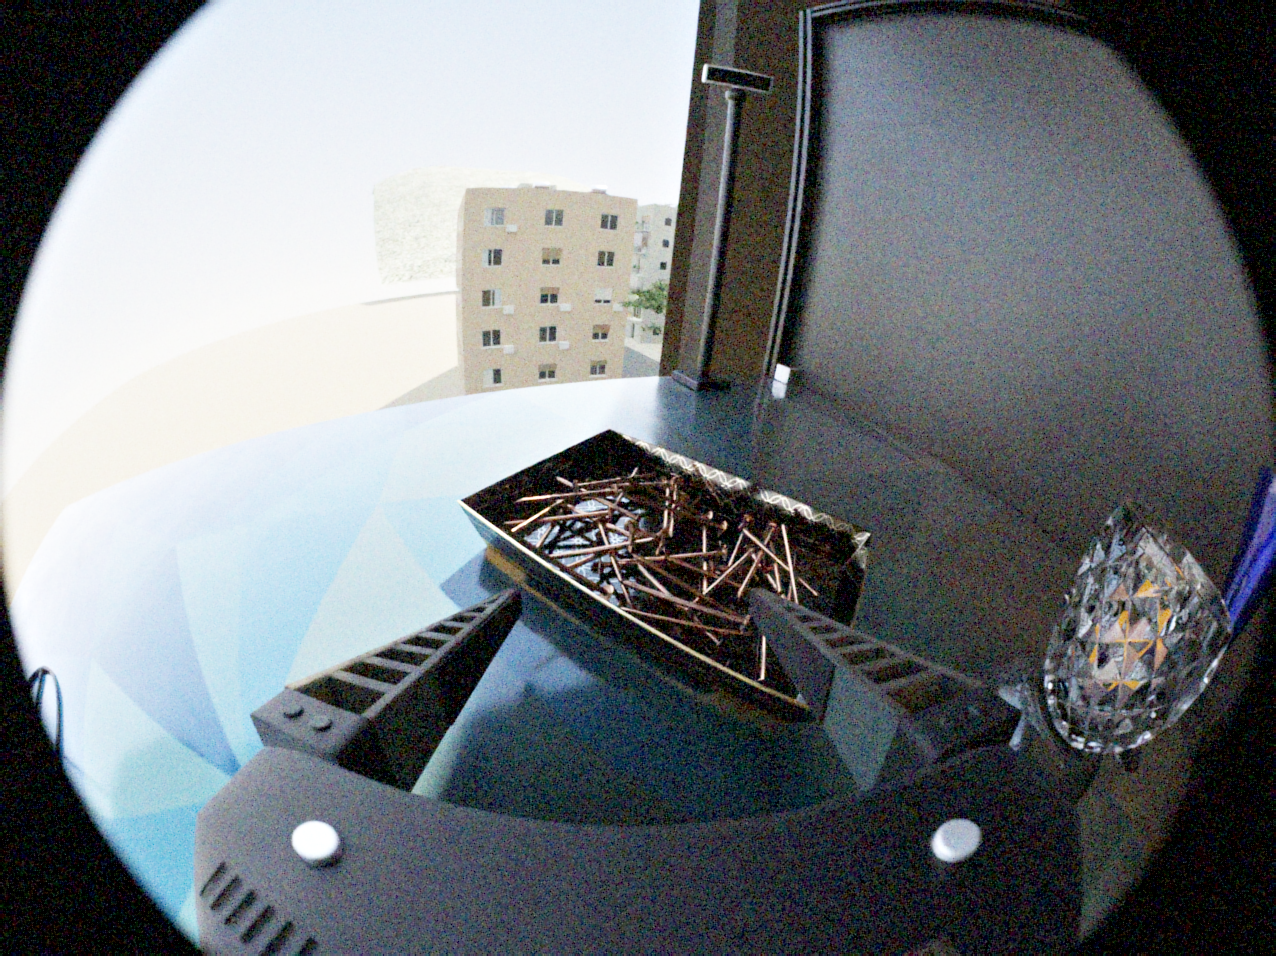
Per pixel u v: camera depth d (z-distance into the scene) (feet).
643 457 0.934
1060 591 0.648
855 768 0.190
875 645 0.267
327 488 0.796
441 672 0.246
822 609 0.621
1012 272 0.853
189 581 0.418
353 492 0.799
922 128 0.884
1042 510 0.943
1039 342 0.843
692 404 1.506
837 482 1.074
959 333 1.155
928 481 1.160
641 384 1.666
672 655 0.486
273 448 0.931
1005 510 1.039
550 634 0.561
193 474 0.723
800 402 1.721
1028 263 0.774
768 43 1.550
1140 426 0.493
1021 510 1.033
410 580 0.606
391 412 1.225
